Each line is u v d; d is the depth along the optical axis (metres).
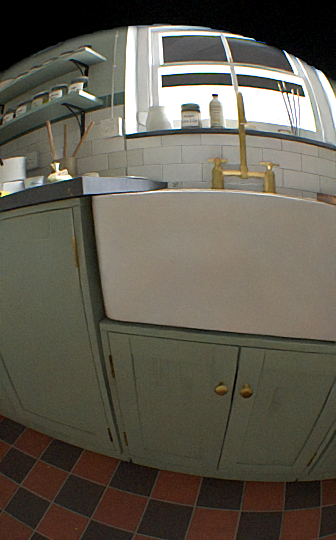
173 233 0.453
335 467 0.594
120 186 0.572
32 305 0.626
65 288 0.564
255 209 0.395
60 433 0.853
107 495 0.738
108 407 0.697
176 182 0.859
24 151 1.008
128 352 0.591
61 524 0.603
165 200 0.429
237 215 0.409
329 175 0.742
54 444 0.932
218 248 0.443
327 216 0.360
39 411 0.840
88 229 0.516
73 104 0.763
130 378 0.624
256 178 0.844
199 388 0.592
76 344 0.626
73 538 0.558
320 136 0.784
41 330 0.654
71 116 0.885
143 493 0.751
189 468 0.736
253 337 0.501
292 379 0.517
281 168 0.798
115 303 0.549
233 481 0.772
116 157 0.941
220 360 0.536
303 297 0.435
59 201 0.479
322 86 0.586
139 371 0.617
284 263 0.420
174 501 0.719
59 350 0.665
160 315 0.533
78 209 0.476
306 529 0.510
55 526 0.590
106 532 0.599
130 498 0.731
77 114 0.876
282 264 0.422
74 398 0.737
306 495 0.647
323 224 0.369
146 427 0.704
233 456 0.660
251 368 0.524
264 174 0.762
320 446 0.569
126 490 0.761
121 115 0.848
